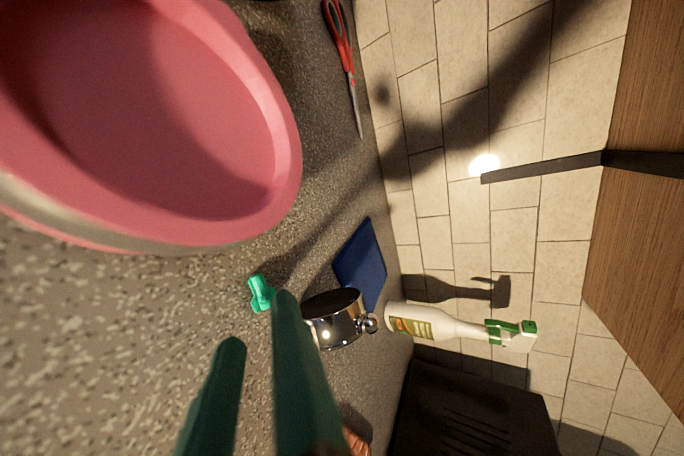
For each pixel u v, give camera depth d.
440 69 0.349
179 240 0.075
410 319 0.400
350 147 0.341
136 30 0.077
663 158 0.208
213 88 0.100
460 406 0.444
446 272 0.500
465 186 0.403
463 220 0.431
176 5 0.083
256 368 0.174
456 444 0.389
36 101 0.058
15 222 0.084
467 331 0.367
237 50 0.101
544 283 0.407
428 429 0.421
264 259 0.186
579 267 0.369
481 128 0.355
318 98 0.270
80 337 0.096
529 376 0.507
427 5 0.325
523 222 0.382
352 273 0.313
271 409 0.184
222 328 0.151
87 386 0.097
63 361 0.092
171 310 0.126
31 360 0.085
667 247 0.214
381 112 0.422
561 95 0.296
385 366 0.430
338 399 0.276
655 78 0.217
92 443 0.098
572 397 0.476
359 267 0.338
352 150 0.347
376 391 0.384
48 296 0.089
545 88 0.301
